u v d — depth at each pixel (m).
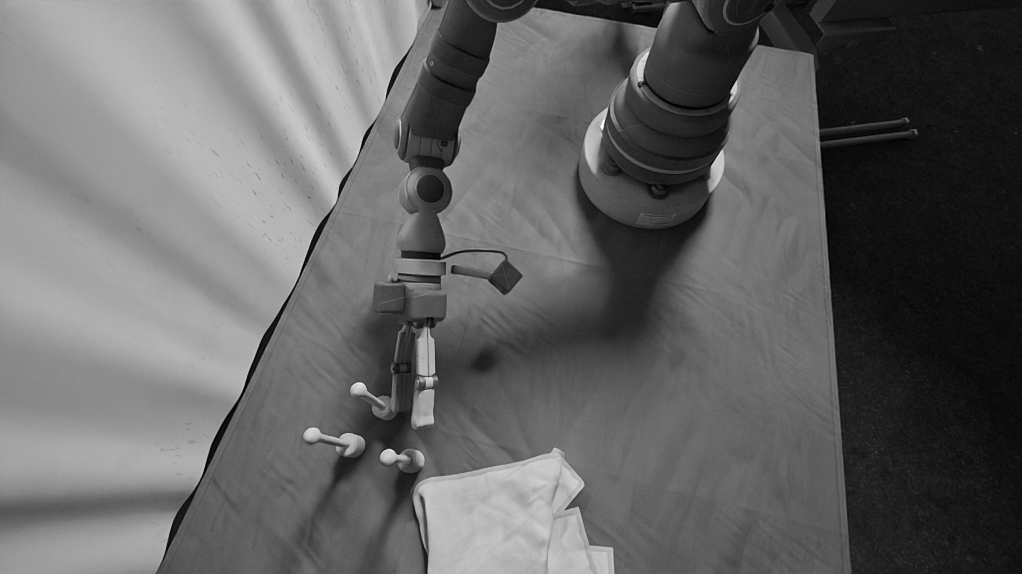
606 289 0.506
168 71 0.305
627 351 0.476
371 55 0.561
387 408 0.422
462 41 0.321
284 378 0.459
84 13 0.247
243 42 0.358
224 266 0.392
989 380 1.336
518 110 0.619
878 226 1.560
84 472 0.302
